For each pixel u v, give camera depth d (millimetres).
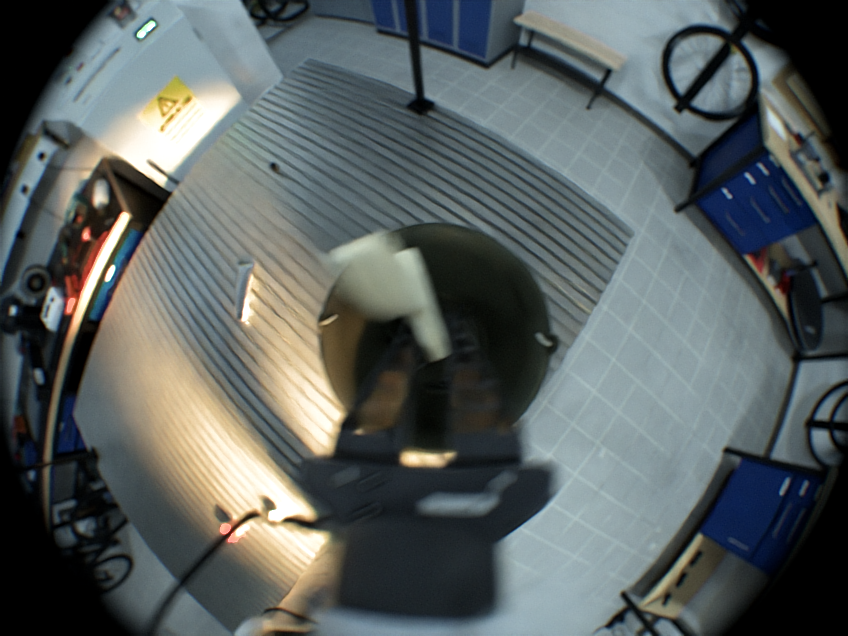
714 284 1390
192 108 841
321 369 612
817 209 542
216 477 577
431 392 589
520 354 415
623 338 1383
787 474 625
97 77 391
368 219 678
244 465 582
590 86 1673
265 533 548
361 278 71
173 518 555
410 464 108
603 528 1202
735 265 1397
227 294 670
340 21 2016
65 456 697
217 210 705
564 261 624
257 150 733
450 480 92
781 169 651
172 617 1096
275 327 635
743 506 790
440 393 586
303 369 614
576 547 1194
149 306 682
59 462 415
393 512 83
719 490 1143
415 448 352
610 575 1125
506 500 83
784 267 1169
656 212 1493
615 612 1046
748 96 735
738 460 1162
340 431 118
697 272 1412
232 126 768
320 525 85
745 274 1380
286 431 593
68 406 715
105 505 1056
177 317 658
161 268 694
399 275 88
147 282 687
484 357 596
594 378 1360
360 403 132
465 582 55
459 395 142
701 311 1370
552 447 1316
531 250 631
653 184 1527
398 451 110
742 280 1375
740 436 1194
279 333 644
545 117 1644
